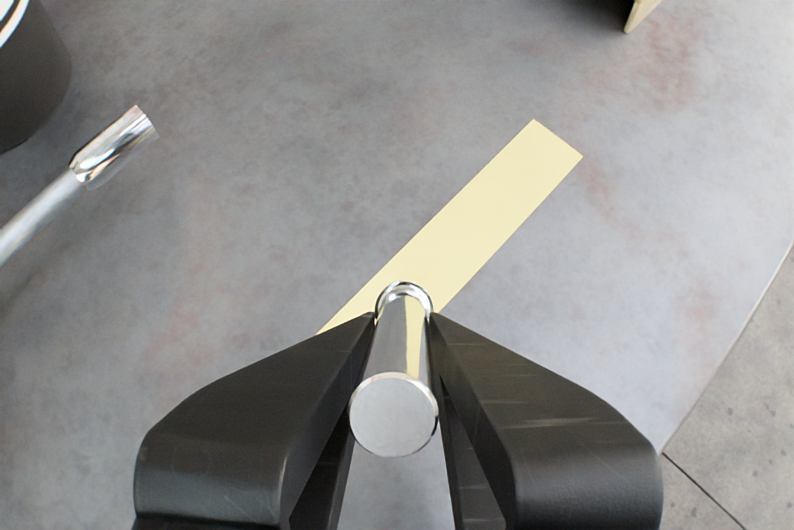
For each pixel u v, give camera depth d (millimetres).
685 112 228
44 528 179
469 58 239
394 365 81
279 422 81
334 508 108
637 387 191
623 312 200
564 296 203
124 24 255
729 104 230
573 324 199
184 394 195
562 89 233
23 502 183
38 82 220
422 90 234
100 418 193
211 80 240
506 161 220
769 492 944
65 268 213
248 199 219
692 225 210
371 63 239
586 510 68
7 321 206
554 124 227
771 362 1029
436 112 230
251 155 226
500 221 212
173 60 245
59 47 232
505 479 74
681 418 187
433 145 225
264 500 70
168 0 259
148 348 201
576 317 200
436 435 188
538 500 68
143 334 203
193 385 196
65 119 237
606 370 193
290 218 216
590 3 250
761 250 206
